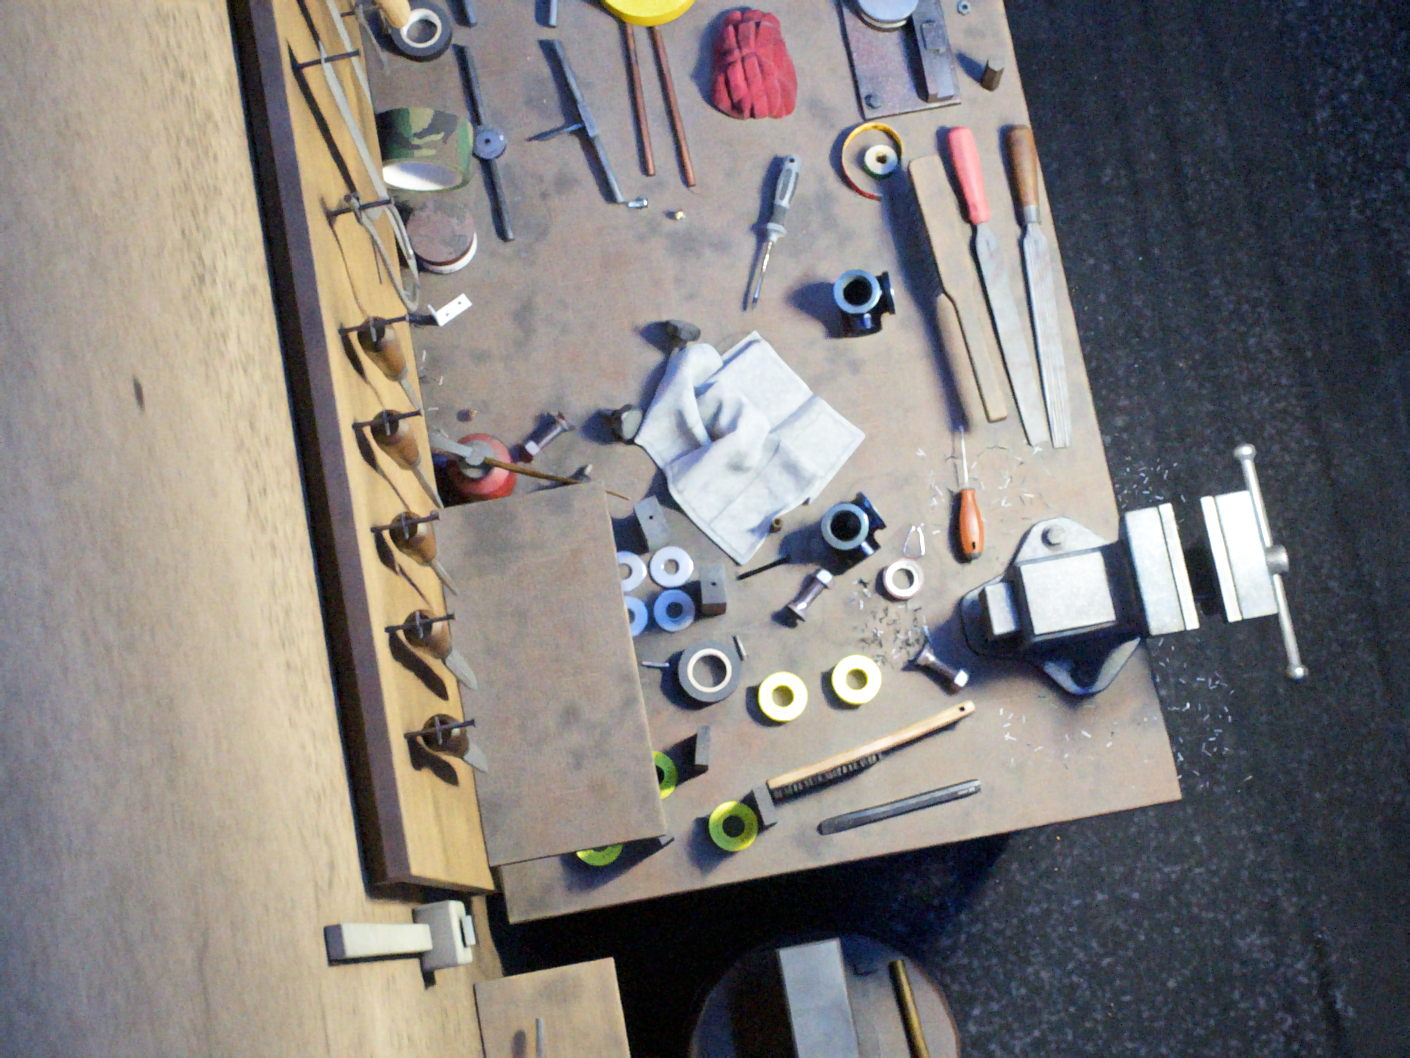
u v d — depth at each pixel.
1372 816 3.081
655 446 2.296
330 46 1.892
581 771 1.982
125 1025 0.796
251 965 1.034
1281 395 3.190
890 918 3.059
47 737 0.763
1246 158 3.255
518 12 2.387
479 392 2.311
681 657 2.240
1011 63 2.374
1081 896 3.063
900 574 2.274
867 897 3.064
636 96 2.360
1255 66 3.281
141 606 0.942
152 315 1.079
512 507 2.026
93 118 1.025
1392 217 3.238
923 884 3.067
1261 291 3.218
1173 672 3.119
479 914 2.150
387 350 1.586
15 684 0.736
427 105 2.368
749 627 2.265
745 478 2.289
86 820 0.793
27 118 0.896
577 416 2.306
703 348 2.298
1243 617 2.091
